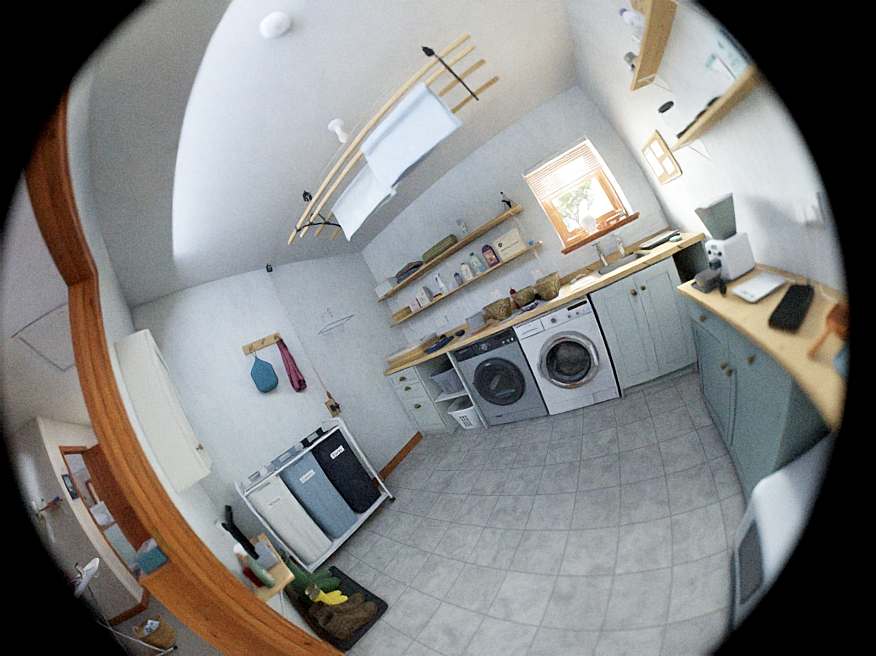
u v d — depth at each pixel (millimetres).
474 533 1147
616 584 444
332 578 1030
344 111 967
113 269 710
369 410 2450
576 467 1198
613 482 924
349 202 1328
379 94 947
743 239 382
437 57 569
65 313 468
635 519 651
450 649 490
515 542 952
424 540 1255
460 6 470
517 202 1945
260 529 1300
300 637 450
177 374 1285
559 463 1319
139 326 1115
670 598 222
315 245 2305
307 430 1924
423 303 2718
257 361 1740
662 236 1215
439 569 985
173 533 389
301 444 1838
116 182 397
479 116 1444
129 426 438
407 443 2622
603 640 253
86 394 307
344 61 653
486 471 1660
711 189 528
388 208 2380
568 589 556
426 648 520
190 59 244
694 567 247
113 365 490
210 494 1161
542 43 736
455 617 655
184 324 1418
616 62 537
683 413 912
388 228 2793
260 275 2047
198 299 1551
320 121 956
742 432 360
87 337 347
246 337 1798
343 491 1618
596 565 584
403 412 2755
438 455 2236
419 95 771
